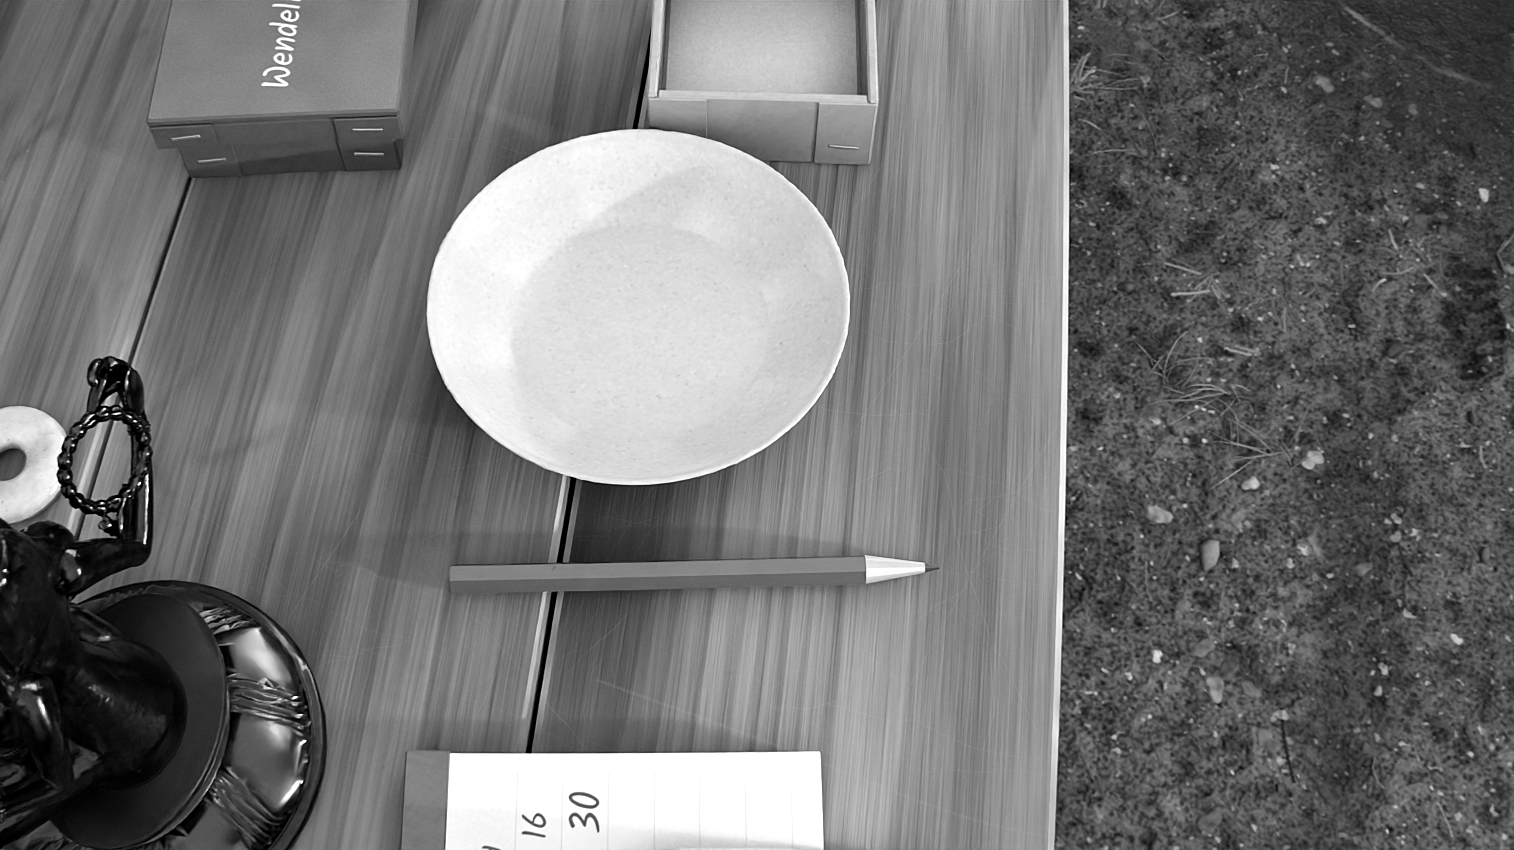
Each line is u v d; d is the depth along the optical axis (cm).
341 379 48.6
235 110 48.8
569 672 44.5
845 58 53.3
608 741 43.6
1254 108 151.1
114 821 39.1
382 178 52.0
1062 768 121.5
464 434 47.8
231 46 50.0
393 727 43.7
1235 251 143.4
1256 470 133.4
